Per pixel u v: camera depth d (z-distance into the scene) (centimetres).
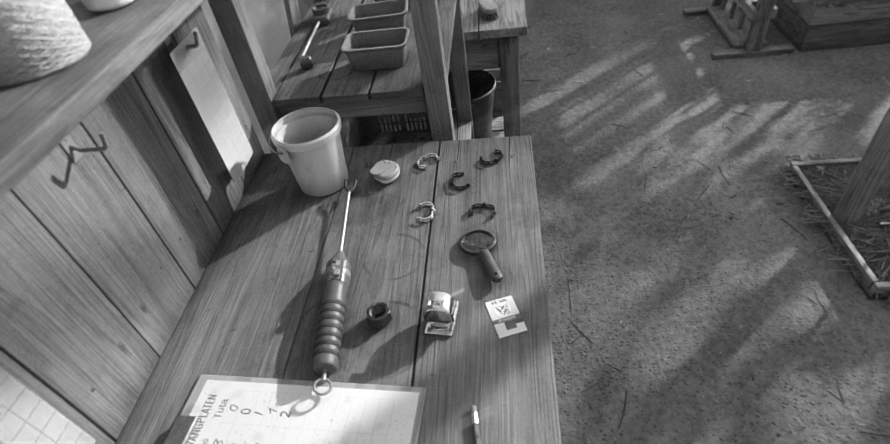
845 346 159.7
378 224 93.2
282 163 110.7
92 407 65.5
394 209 95.6
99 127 68.7
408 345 74.1
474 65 176.9
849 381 151.9
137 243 74.5
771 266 184.4
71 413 62.6
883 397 147.7
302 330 78.3
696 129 246.6
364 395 68.6
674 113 257.9
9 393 52.2
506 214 91.0
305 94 110.1
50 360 60.0
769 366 158.0
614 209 214.9
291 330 78.5
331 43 127.3
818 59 276.7
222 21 98.6
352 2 145.5
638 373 161.6
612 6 355.7
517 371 69.1
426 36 98.1
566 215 215.8
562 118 266.5
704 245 195.2
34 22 43.6
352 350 74.6
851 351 158.4
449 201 95.3
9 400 52.2
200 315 82.9
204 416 69.3
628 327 174.0
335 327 74.0
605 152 242.4
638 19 336.9
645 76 285.9
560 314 181.0
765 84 266.1
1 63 43.6
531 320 74.6
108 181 69.7
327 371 71.1
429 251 86.9
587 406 156.1
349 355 74.1
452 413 66.0
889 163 168.4
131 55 49.0
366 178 103.3
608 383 160.5
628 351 167.5
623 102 270.5
